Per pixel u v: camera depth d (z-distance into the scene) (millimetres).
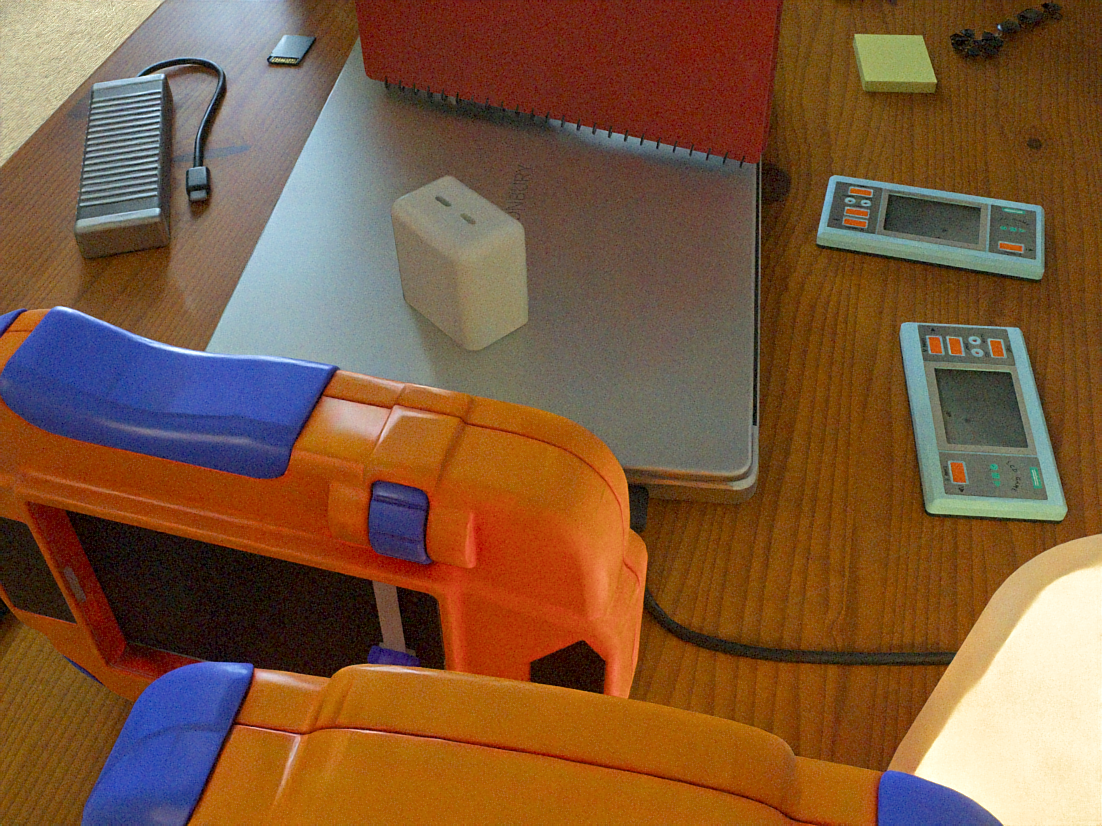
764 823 158
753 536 427
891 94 632
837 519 431
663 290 494
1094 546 266
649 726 165
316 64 669
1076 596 255
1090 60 653
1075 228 547
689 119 543
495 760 162
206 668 183
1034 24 677
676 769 161
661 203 536
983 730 243
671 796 158
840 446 456
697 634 393
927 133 605
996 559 416
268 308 493
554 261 509
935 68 650
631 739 164
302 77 660
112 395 279
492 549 267
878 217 543
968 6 699
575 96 561
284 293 499
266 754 171
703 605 407
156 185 559
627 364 464
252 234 560
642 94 545
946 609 402
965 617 400
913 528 427
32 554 321
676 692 383
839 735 371
